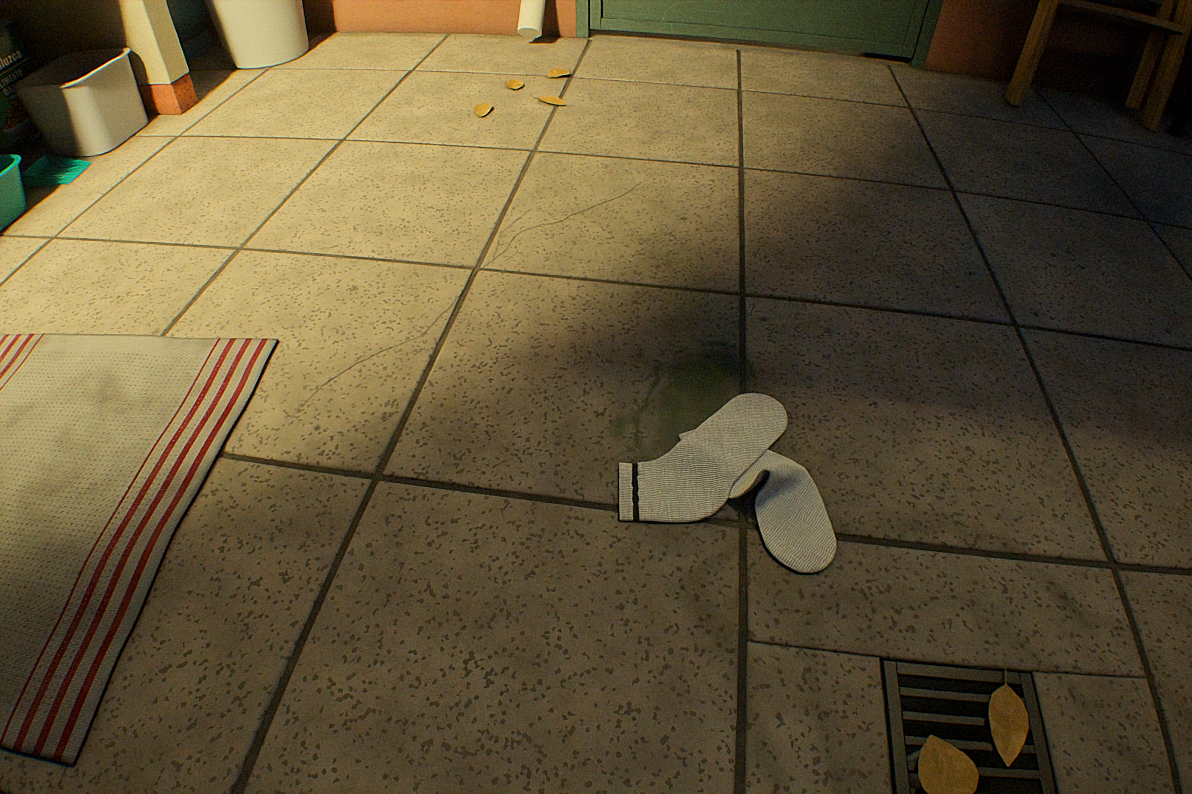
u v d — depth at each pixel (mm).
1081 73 1592
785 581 639
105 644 570
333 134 1326
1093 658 577
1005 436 773
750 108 1435
